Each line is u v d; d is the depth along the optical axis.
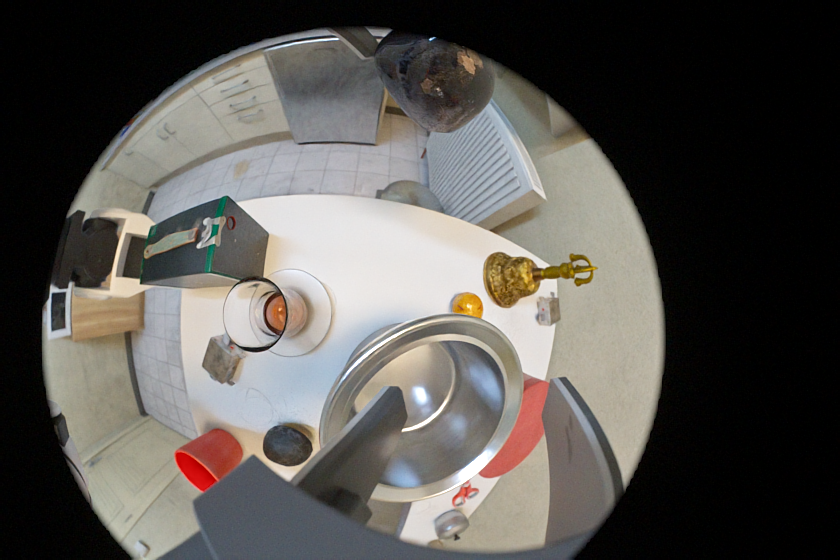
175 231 0.106
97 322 0.388
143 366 0.983
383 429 0.062
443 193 0.570
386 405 0.068
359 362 0.097
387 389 0.079
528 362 0.239
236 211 0.125
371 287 0.219
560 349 0.220
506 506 0.221
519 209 0.250
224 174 0.782
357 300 0.221
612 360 0.083
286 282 0.204
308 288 0.205
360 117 0.523
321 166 0.816
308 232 0.207
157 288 0.892
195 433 1.074
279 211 0.201
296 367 0.232
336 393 0.099
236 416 0.243
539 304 0.217
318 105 0.421
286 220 0.203
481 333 0.100
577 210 0.108
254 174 0.803
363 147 0.791
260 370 0.232
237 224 0.134
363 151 0.798
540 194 0.164
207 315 0.219
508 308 0.224
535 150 0.127
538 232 0.249
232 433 0.248
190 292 0.213
